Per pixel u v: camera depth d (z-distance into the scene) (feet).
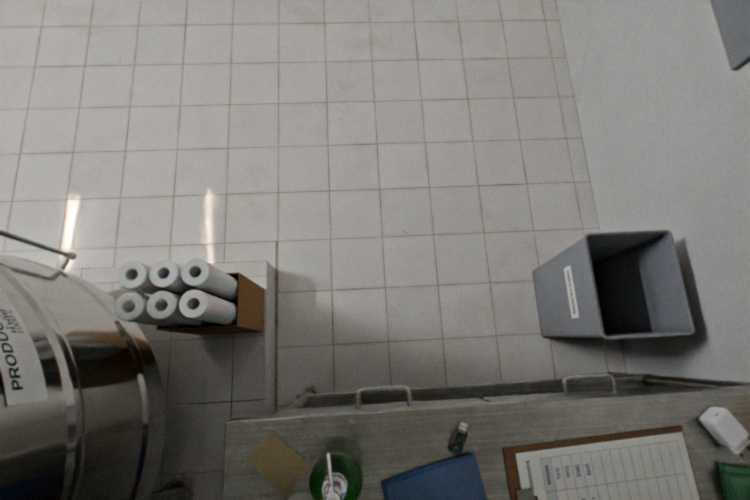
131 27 6.143
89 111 5.784
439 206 5.618
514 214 5.628
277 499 2.205
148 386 3.413
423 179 5.708
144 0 6.268
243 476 2.227
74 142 5.665
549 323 4.941
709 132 3.806
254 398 4.473
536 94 6.106
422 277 5.368
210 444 4.346
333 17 6.314
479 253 5.475
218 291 3.462
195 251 5.350
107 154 5.636
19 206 5.415
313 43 6.187
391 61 6.157
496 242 5.520
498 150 5.858
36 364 2.369
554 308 4.779
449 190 5.681
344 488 1.818
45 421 2.301
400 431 2.309
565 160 5.856
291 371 5.026
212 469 4.289
